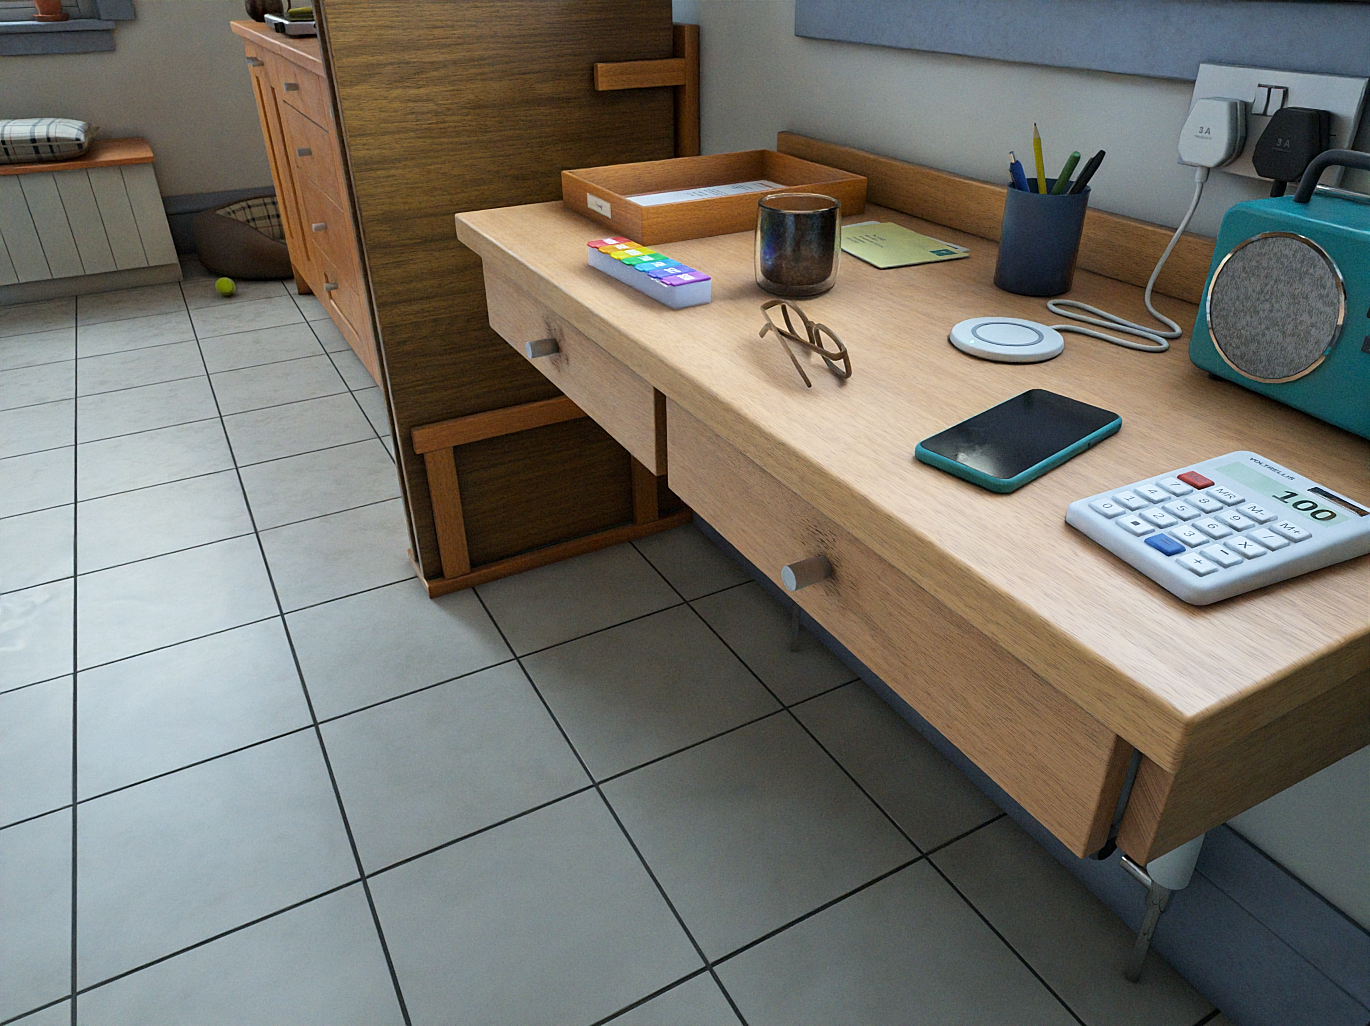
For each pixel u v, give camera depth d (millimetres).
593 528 1953
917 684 633
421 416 1667
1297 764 576
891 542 588
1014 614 508
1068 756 524
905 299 938
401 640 1705
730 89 1552
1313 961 969
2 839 1326
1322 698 548
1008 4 1021
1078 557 540
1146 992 1122
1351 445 659
